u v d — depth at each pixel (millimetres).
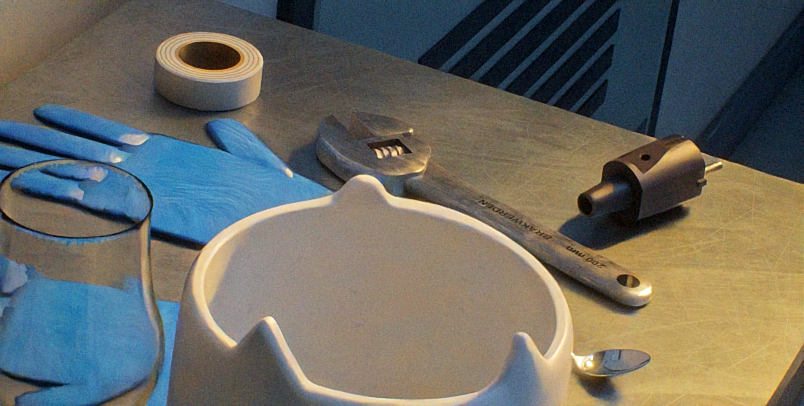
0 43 1302
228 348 844
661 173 1222
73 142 1233
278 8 1636
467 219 942
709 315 1166
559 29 2227
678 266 1203
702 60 2873
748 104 3143
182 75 1279
